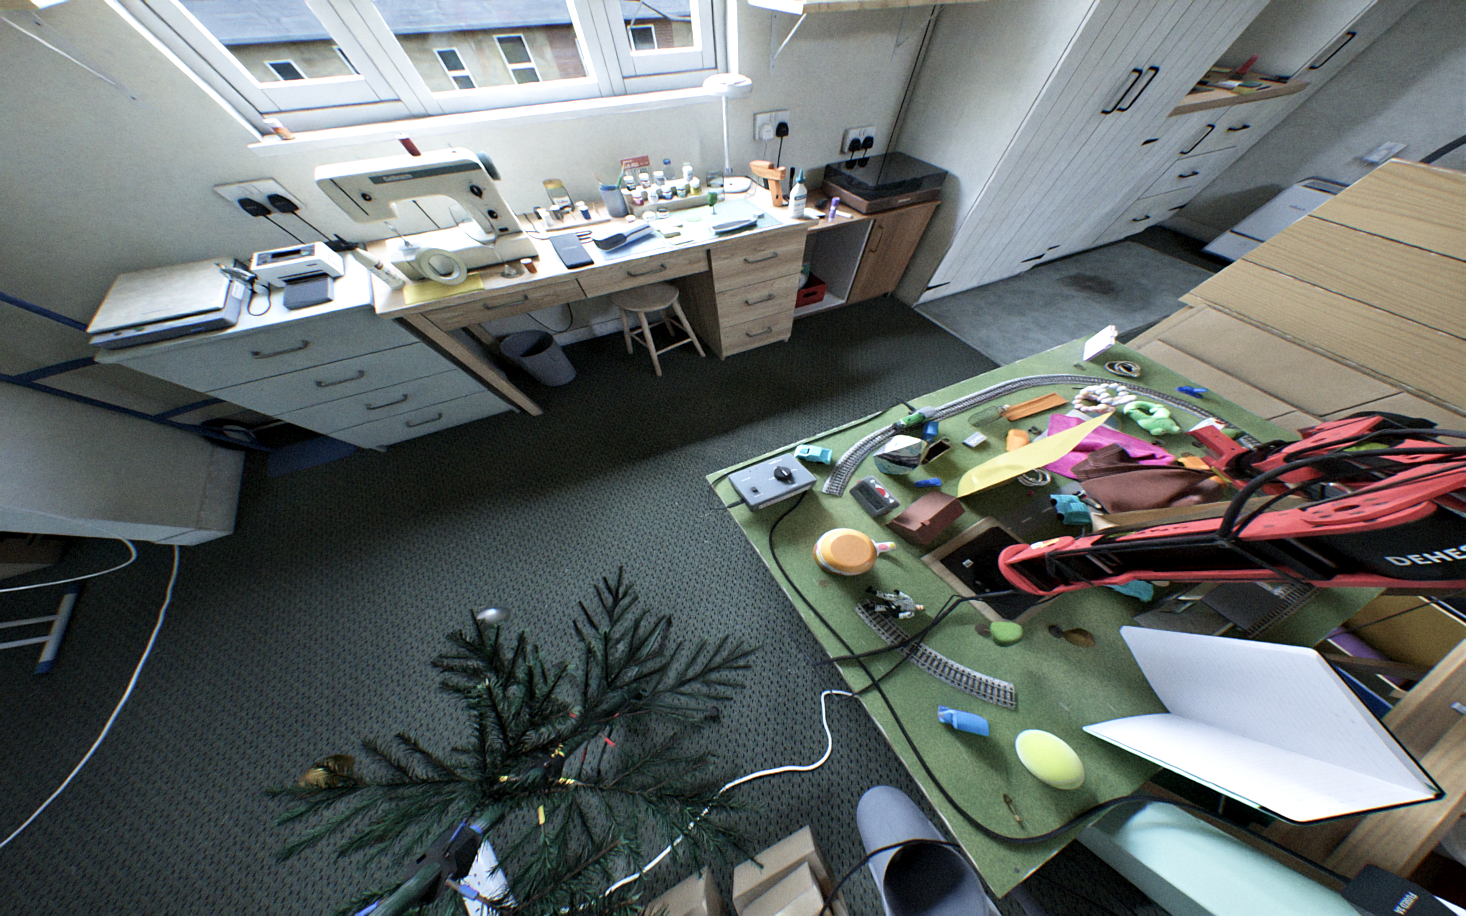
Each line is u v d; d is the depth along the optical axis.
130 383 1.298
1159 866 0.381
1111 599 0.567
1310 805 0.302
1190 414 0.779
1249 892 0.334
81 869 0.860
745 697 1.049
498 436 1.584
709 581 1.233
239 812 0.915
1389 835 0.396
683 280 1.651
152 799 0.929
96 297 1.070
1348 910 0.299
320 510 1.386
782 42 1.180
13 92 0.754
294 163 0.993
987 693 0.495
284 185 1.021
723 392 1.730
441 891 0.375
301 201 1.061
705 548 1.299
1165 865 0.380
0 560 1.177
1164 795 0.534
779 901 0.737
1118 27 1.070
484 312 1.110
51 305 1.048
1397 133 1.826
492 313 1.124
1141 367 0.862
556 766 0.586
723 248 1.233
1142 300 2.139
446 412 1.461
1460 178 0.635
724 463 1.503
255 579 1.240
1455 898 0.394
